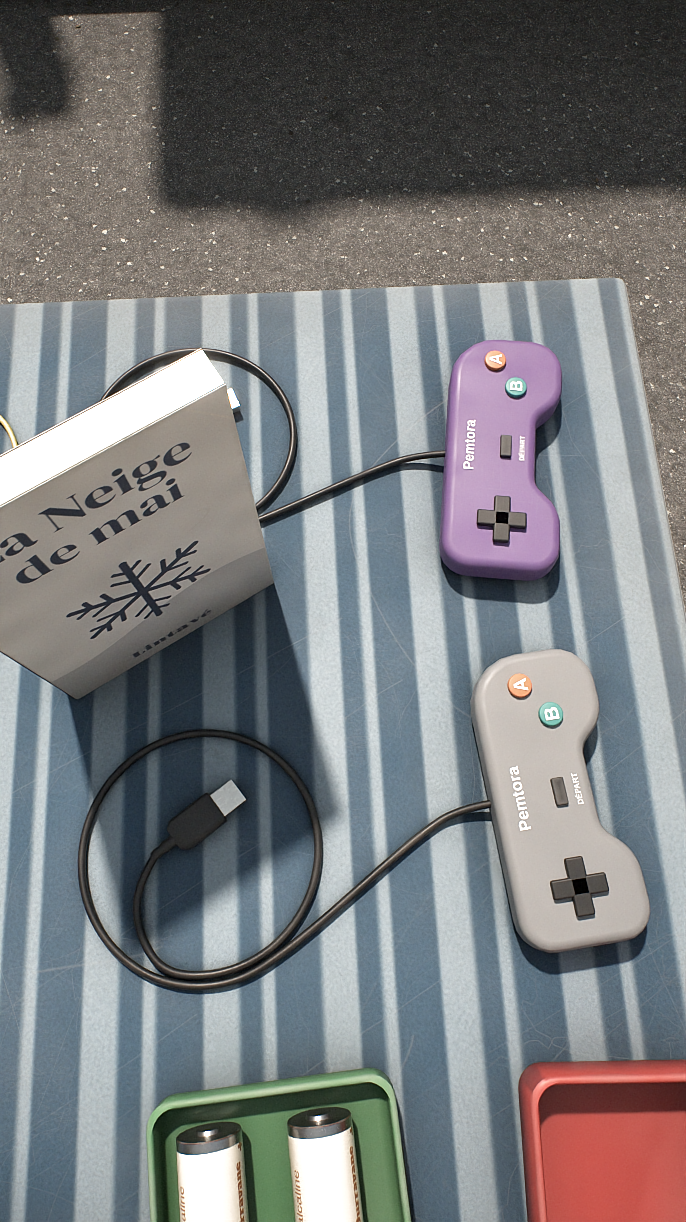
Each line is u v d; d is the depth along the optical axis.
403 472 0.431
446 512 0.404
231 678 0.399
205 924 0.366
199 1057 0.351
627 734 0.391
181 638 0.405
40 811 0.380
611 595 0.411
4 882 0.372
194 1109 0.341
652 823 0.379
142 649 0.388
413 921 0.367
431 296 0.463
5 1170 0.338
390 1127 0.336
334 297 0.463
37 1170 0.339
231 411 0.257
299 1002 0.357
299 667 0.400
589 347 0.453
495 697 0.376
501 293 0.464
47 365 0.450
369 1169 0.335
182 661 0.401
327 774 0.385
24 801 0.382
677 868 0.373
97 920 0.363
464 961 0.362
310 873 0.373
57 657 0.340
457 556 0.397
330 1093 0.343
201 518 0.307
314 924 0.362
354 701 0.396
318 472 0.431
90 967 0.361
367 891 0.371
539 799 0.363
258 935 0.365
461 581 0.413
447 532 0.401
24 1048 0.352
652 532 0.421
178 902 0.369
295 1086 0.331
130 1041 0.353
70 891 0.371
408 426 0.439
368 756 0.388
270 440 0.436
